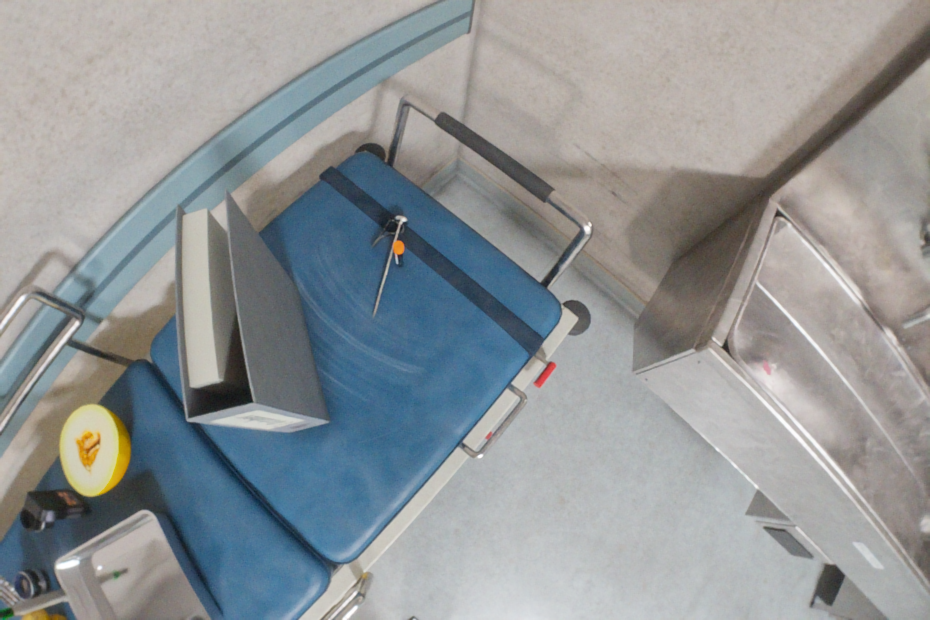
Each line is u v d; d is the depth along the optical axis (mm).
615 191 1207
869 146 491
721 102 742
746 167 813
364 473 607
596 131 1078
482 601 1202
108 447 484
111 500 525
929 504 755
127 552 498
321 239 729
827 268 718
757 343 861
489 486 1341
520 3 888
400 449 626
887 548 516
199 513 548
